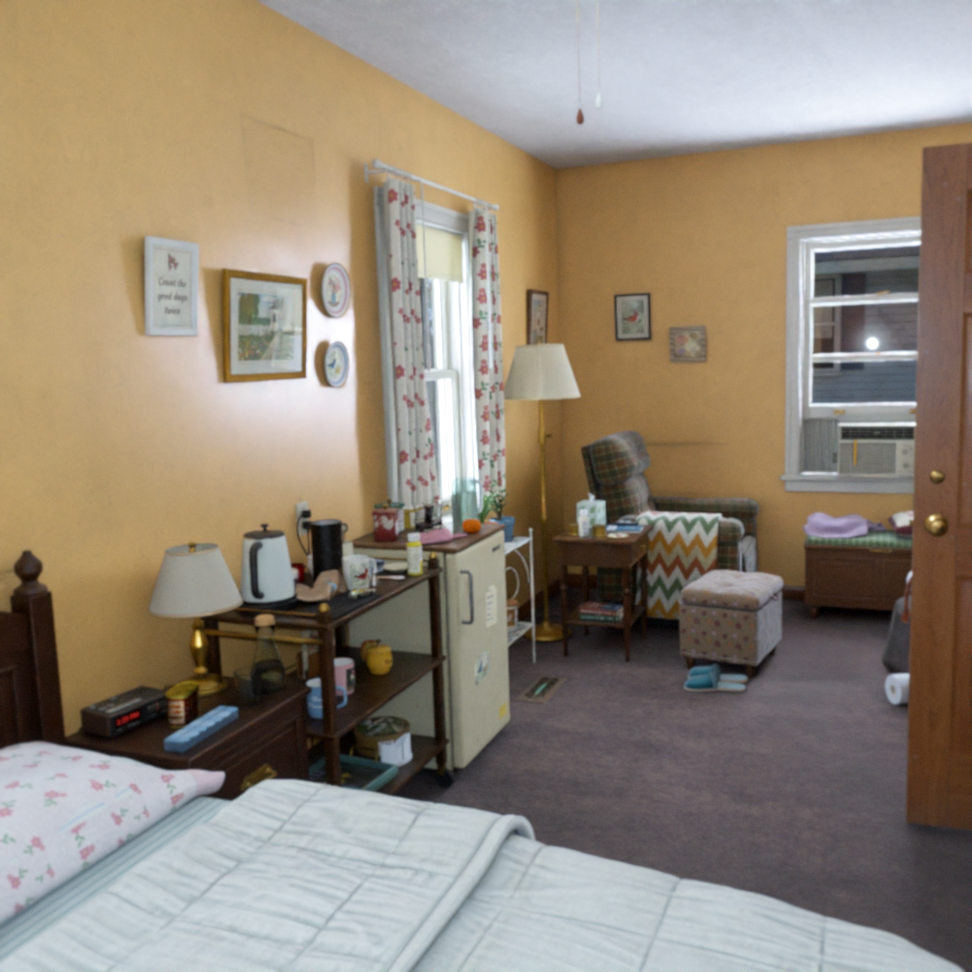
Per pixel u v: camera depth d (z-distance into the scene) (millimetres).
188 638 2730
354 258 3567
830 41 3566
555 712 3958
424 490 3938
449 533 3359
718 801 3127
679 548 4850
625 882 1550
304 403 3269
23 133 2170
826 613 5297
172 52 2625
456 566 3242
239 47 2901
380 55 3554
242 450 2950
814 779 3264
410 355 3747
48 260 2242
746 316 5501
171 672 2666
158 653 2615
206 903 1485
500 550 3622
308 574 3170
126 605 2499
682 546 4843
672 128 4865
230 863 1599
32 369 2205
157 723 2310
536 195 5481
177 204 2655
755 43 3560
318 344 3345
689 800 3141
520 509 5322
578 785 3278
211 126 2785
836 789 3184
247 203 2952
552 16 3207
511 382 4802
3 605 2142
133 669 2527
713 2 3128
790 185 5319
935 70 3990
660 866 2743
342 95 3466
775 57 3739
